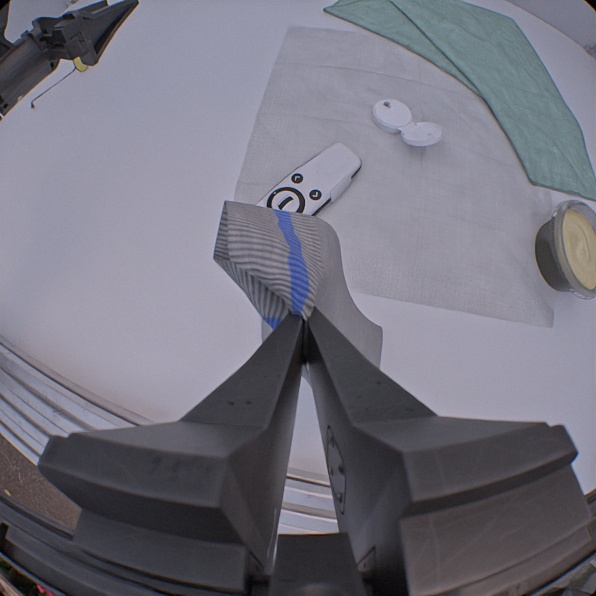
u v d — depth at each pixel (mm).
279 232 103
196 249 277
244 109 287
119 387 272
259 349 75
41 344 284
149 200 285
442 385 252
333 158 256
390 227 265
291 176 257
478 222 260
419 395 252
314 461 254
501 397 245
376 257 264
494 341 251
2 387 242
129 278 280
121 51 318
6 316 293
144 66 308
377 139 273
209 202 280
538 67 268
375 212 267
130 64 311
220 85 292
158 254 279
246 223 98
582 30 225
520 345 248
